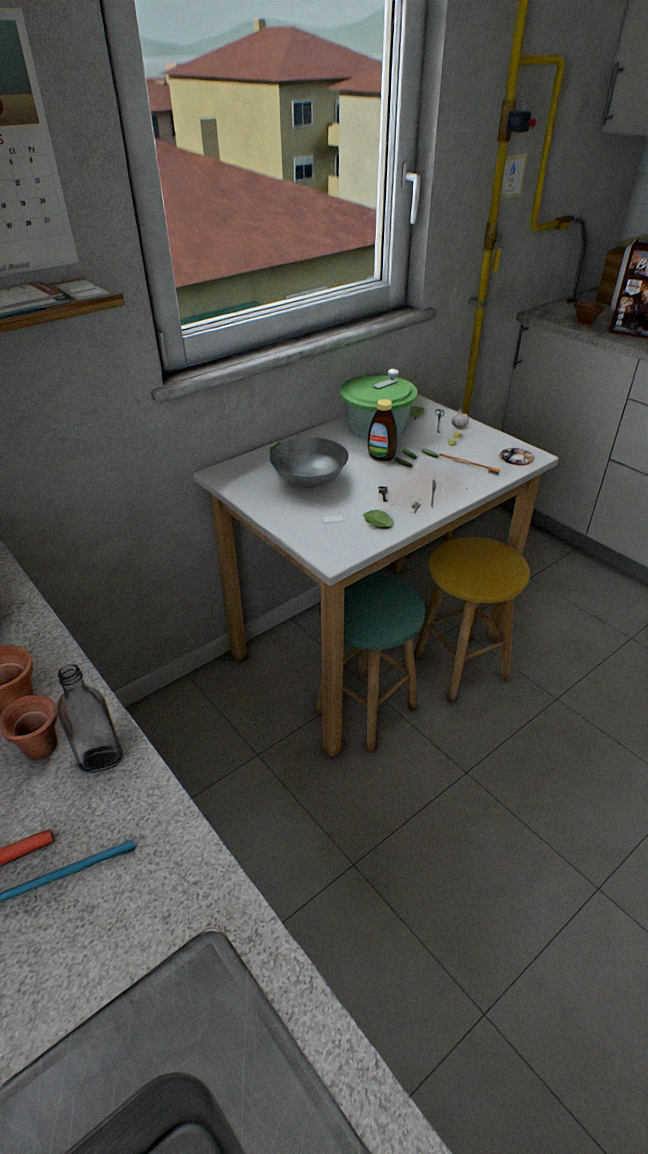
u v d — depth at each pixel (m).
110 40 1.315
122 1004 0.717
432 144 1.886
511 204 2.195
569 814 1.873
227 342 1.822
